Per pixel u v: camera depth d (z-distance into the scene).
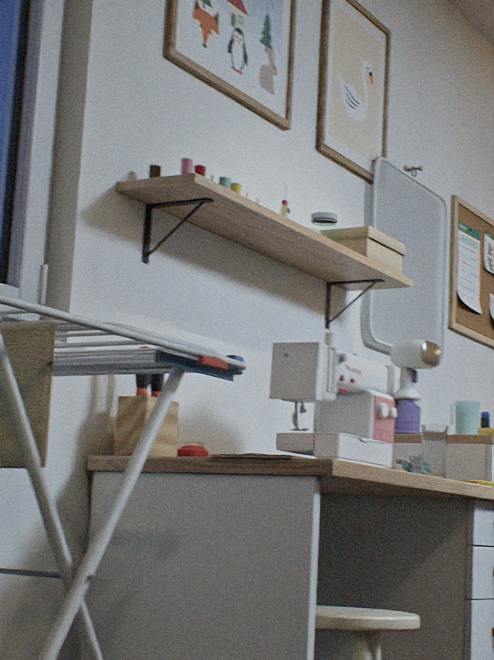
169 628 2.369
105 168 2.636
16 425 1.629
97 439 2.577
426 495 2.881
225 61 3.046
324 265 3.268
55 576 1.716
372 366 2.891
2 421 1.701
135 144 2.732
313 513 2.256
